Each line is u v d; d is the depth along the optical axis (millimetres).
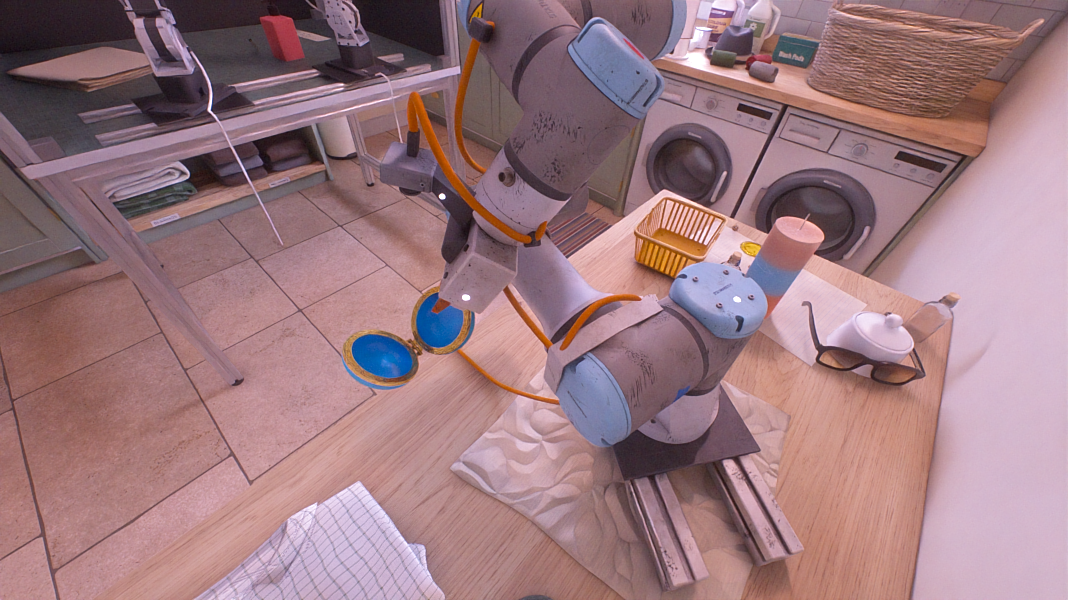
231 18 1714
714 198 1939
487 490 475
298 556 409
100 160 932
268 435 1385
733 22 2069
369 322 1772
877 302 757
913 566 446
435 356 609
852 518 478
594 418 326
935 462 532
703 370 361
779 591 421
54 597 1047
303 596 382
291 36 1422
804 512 479
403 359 380
